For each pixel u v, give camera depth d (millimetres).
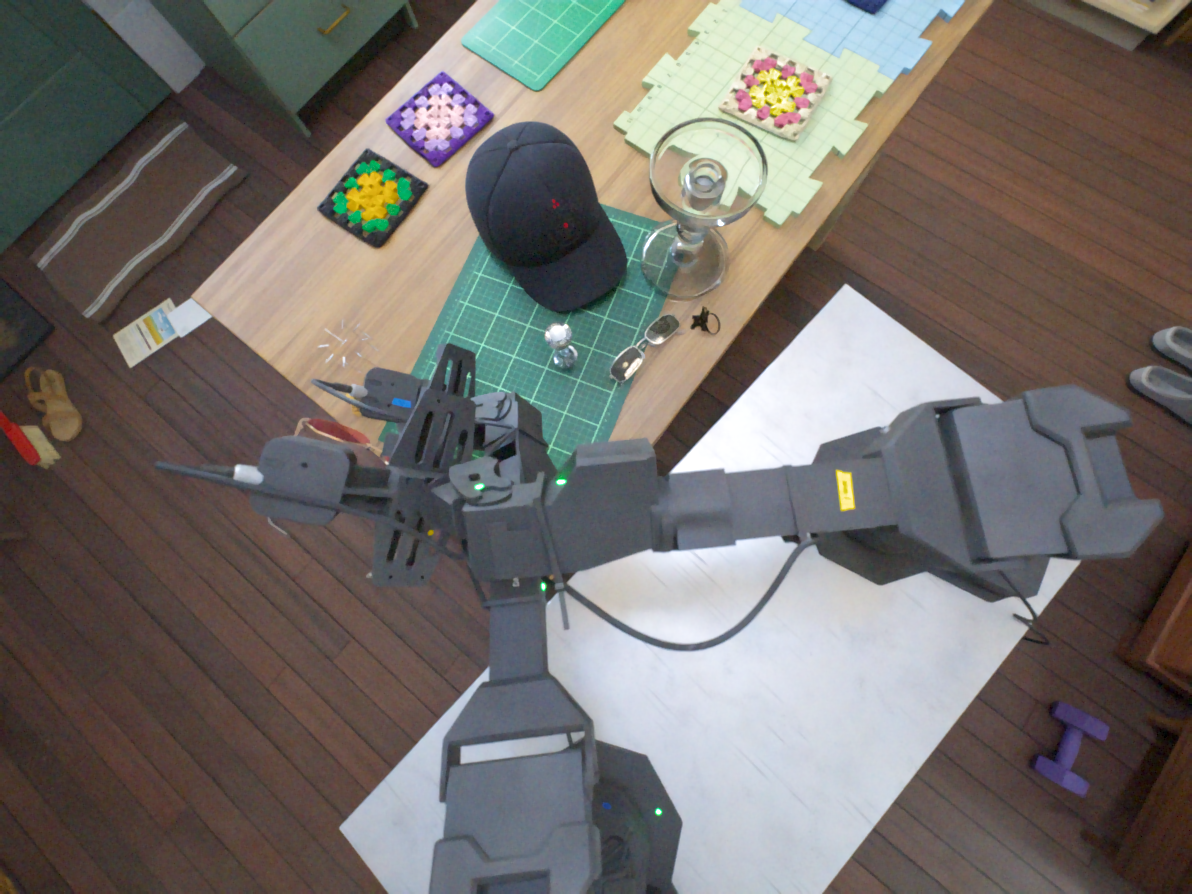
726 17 790
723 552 689
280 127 1751
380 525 353
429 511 340
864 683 644
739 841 615
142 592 1428
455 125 780
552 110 784
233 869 1263
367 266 744
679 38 799
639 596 684
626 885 479
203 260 1653
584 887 275
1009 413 290
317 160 1711
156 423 1538
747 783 628
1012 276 1473
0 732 1369
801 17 781
